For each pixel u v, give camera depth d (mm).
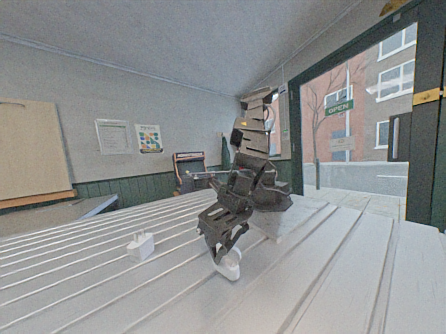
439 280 171
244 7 993
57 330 159
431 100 800
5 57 1019
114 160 1427
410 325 132
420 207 903
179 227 385
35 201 1087
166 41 1201
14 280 245
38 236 422
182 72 1629
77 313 175
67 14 925
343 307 152
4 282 243
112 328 155
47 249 339
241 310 160
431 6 772
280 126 1788
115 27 1040
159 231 374
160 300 181
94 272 245
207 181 226
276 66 1687
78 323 169
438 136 810
